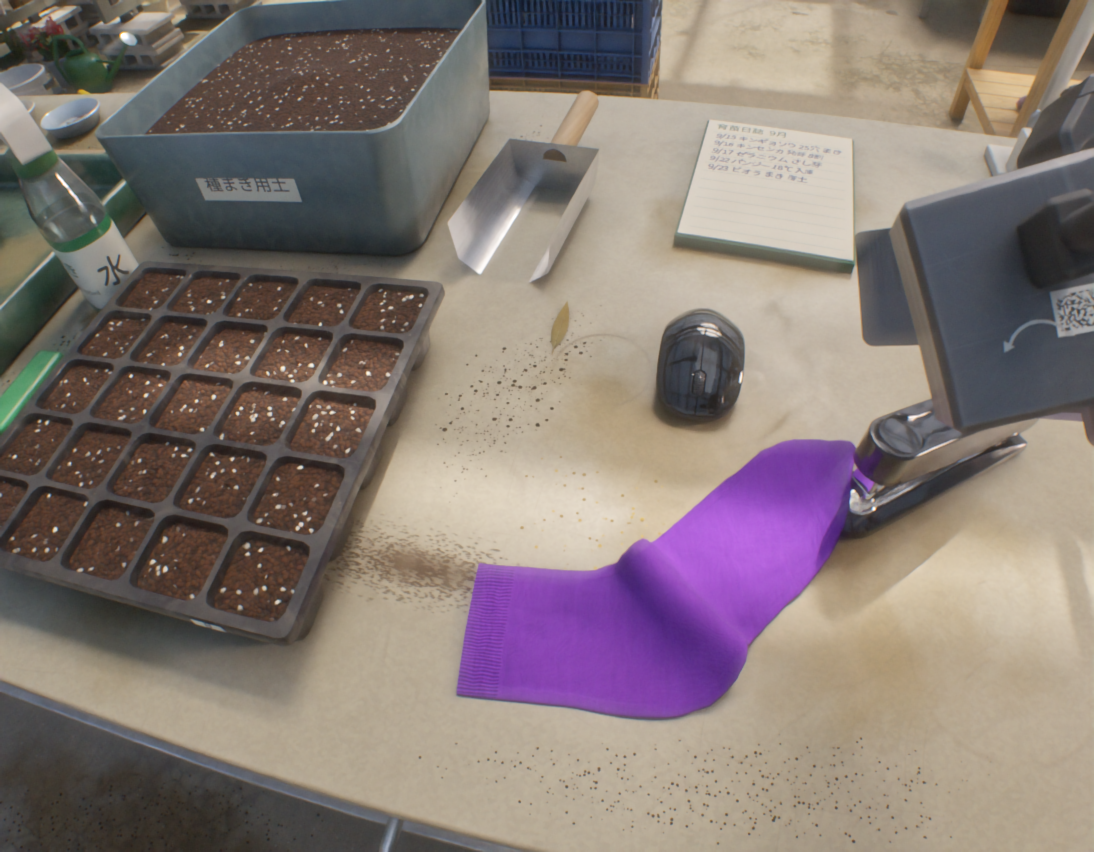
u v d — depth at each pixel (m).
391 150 0.522
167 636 0.399
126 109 0.588
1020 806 0.310
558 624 0.390
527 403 0.496
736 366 0.470
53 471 0.427
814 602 0.389
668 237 0.605
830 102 2.334
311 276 0.525
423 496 0.453
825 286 0.555
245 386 0.460
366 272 0.602
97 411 0.459
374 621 0.400
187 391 0.465
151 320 0.509
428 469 0.466
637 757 0.344
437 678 0.377
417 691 0.373
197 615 0.354
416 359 0.512
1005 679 0.350
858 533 0.405
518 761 0.346
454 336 0.544
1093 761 0.319
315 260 0.619
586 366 0.515
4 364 0.556
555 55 2.065
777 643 0.376
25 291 0.566
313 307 0.510
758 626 0.380
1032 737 0.330
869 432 0.368
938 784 0.321
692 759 0.341
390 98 0.602
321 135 0.512
